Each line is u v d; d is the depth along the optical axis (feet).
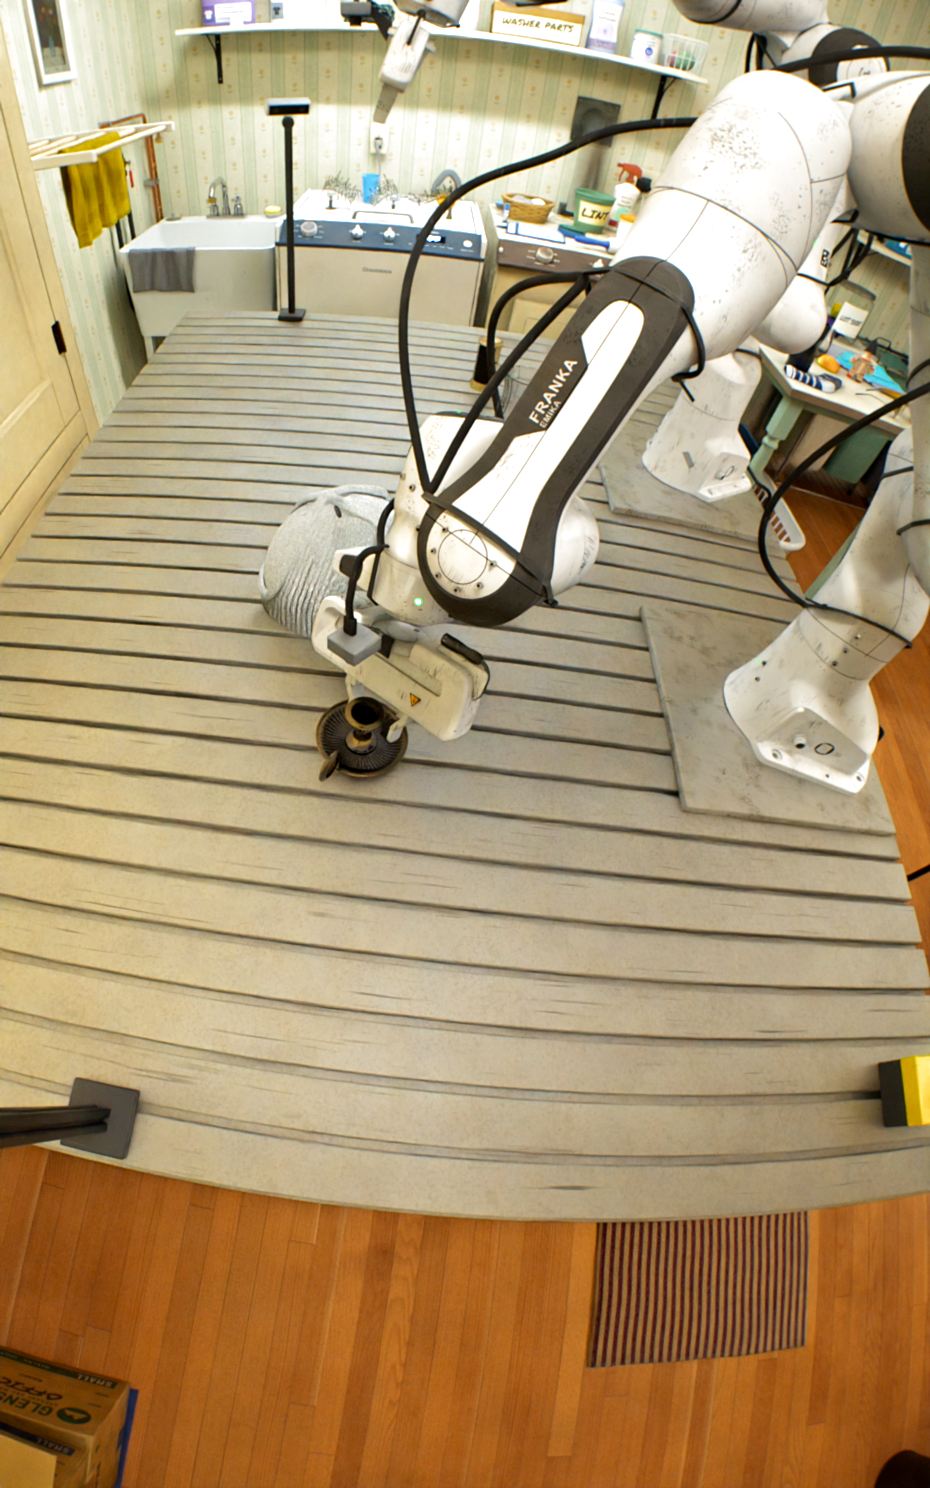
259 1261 3.576
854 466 6.981
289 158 3.140
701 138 0.753
